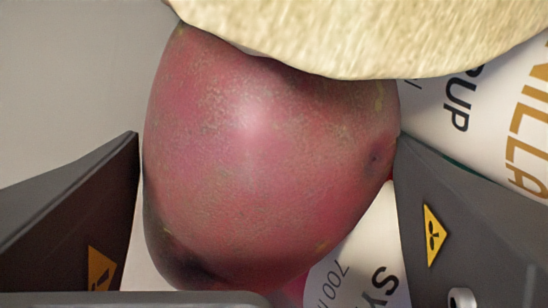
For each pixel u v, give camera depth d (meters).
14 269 0.085
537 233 0.090
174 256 0.139
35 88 0.147
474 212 0.099
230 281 0.138
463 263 0.104
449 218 0.110
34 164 0.156
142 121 0.170
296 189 0.120
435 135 0.180
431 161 0.125
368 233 0.196
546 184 0.153
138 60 0.160
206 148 0.119
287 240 0.129
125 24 0.154
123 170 0.133
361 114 0.122
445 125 0.172
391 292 0.183
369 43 0.069
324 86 0.117
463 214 0.103
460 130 0.168
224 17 0.055
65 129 0.157
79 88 0.154
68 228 0.103
